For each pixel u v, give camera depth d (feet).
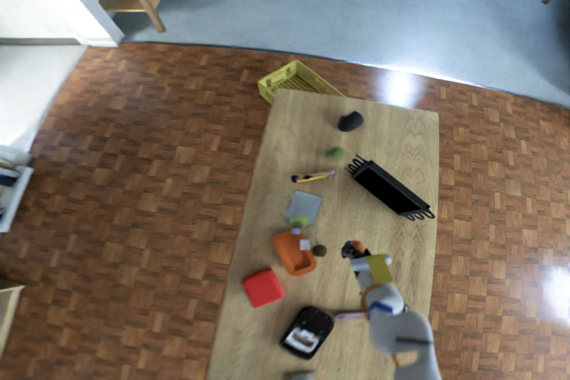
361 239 2.903
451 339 4.762
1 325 4.394
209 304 4.916
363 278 1.708
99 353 4.561
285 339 2.516
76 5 5.175
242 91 6.293
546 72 6.812
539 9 7.726
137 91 6.274
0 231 4.834
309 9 7.200
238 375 2.474
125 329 4.723
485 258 5.236
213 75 6.426
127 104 6.162
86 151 5.788
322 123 3.308
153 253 5.170
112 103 6.170
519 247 5.307
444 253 5.262
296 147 3.206
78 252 5.127
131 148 5.822
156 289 4.969
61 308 4.782
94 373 4.440
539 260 5.223
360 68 6.567
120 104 6.162
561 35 7.369
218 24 6.967
